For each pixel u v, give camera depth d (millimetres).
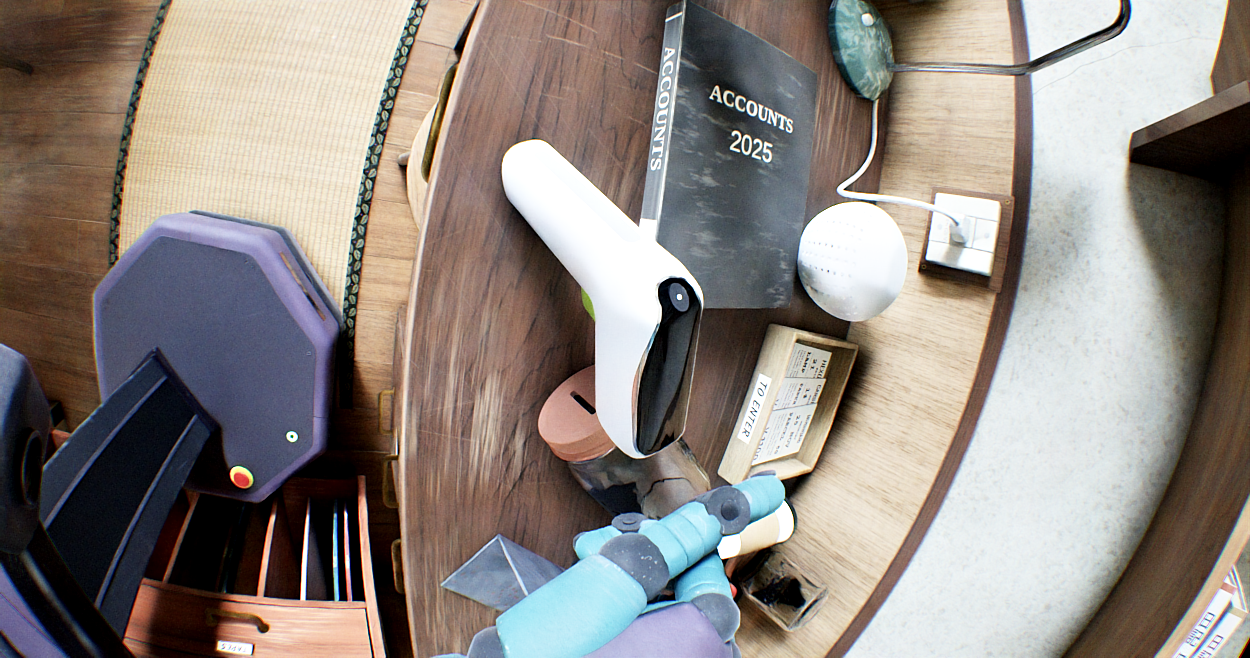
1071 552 206
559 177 205
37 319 309
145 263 373
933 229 392
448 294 247
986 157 348
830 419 467
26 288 276
